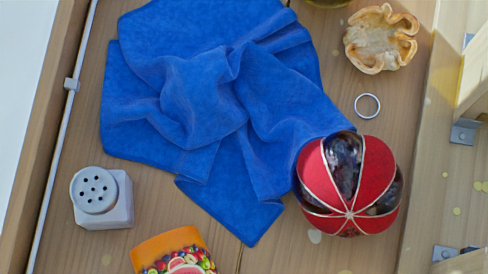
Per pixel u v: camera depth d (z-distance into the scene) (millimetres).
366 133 839
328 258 814
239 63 799
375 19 844
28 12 995
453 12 845
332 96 846
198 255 756
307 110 836
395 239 818
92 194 729
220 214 819
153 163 827
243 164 829
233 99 823
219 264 812
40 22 1074
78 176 732
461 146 818
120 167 831
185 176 814
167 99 809
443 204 807
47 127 801
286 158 823
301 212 823
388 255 815
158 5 861
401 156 834
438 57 836
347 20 862
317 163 750
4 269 761
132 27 847
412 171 815
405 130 839
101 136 824
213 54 791
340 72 851
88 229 806
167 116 816
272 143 829
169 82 804
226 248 815
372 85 849
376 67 821
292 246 816
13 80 1010
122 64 844
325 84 849
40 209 823
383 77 850
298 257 814
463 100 790
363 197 737
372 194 739
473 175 812
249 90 822
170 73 806
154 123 821
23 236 788
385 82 849
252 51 807
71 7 811
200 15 856
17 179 777
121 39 843
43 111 790
